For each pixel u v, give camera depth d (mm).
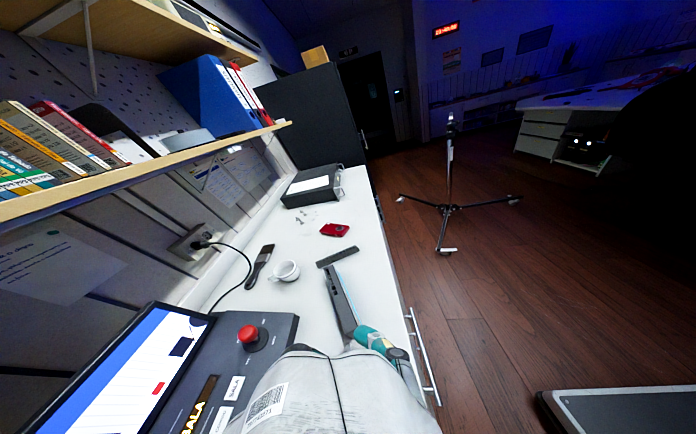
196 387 274
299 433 59
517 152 2440
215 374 286
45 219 315
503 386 729
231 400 262
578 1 2735
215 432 234
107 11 354
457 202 1838
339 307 343
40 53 361
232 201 724
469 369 795
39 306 287
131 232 415
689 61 2209
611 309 847
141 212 438
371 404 69
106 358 240
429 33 3028
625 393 524
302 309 407
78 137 275
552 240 1220
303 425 61
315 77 1020
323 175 983
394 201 2161
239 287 515
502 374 758
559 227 1292
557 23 2899
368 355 90
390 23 2963
